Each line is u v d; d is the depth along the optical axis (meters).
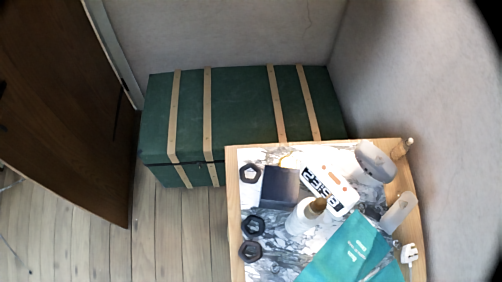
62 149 0.770
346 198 0.548
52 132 0.708
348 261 0.560
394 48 0.688
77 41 0.842
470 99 0.389
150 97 1.132
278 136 1.035
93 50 1.000
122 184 1.321
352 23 0.950
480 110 0.358
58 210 1.348
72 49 0.811
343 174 0.656
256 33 1.149
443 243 0.493
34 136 0.604
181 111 1.096
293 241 0.589
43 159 0.648
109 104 1.211
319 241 0.587
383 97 0.819
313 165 0.582
